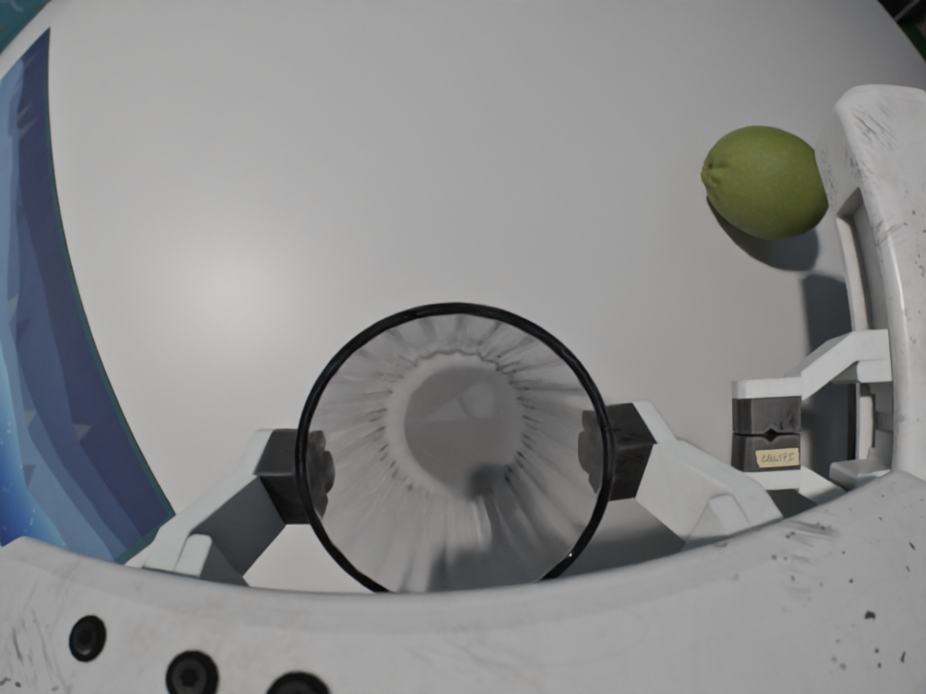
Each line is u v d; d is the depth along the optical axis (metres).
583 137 0.192
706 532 0.062
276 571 0.168
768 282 0.187
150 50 0.195
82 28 0.200
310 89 0.191
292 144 0.188
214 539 0.066
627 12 0.203
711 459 0.071
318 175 0.186
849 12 0.229
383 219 0.185
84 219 0.182
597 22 0.201
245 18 0.197
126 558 0.164
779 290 0.187
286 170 0.186
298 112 0.190
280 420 0.175
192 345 0.177
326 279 0.182
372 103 0.191
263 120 0.189
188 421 0.174
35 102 0.191
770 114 0.200
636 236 0.187
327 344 0.179
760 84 0.202
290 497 0.080
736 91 0.200
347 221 0.184
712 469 0.069
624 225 0.187
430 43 0.196
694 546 0.065
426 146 0.189
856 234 0.089
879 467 0.070
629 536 0.174
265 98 0.191
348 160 0.187
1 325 0.173
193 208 0.184
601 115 0.193
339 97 0.191
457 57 0.195
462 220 0.186
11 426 0.167
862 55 0.219
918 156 0.057
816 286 0.188
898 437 0.062
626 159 0.191
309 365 0.178
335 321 0.180
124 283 0.179
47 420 0.169
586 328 0.182
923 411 0.057
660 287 0.185
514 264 0.184
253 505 0.075
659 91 0.197
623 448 0.078
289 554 0.169
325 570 0.169
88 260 0.180
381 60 0.194
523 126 0.191
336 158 0.187
